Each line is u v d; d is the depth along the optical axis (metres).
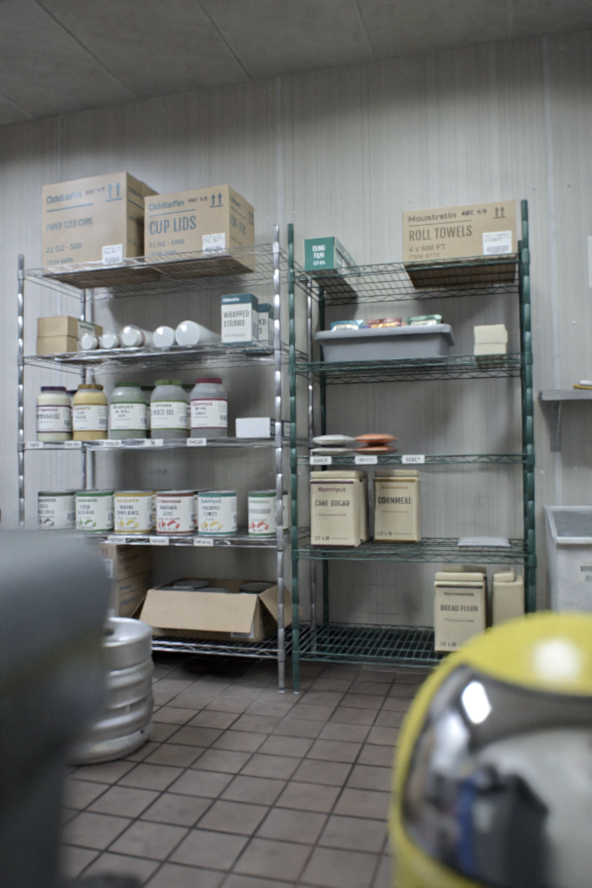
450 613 2.647
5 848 0.333
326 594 3.209
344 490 2.773
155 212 3.052
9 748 0.310
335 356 2.801
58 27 2.932
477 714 0.632
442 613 2.656
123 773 2.046
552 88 3.023
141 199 3.196
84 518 3.064
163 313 3.522
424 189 3.172
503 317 3.070
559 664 0.631
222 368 3.431
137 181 3.167
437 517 3.138
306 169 3.327
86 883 0.712
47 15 2.847
